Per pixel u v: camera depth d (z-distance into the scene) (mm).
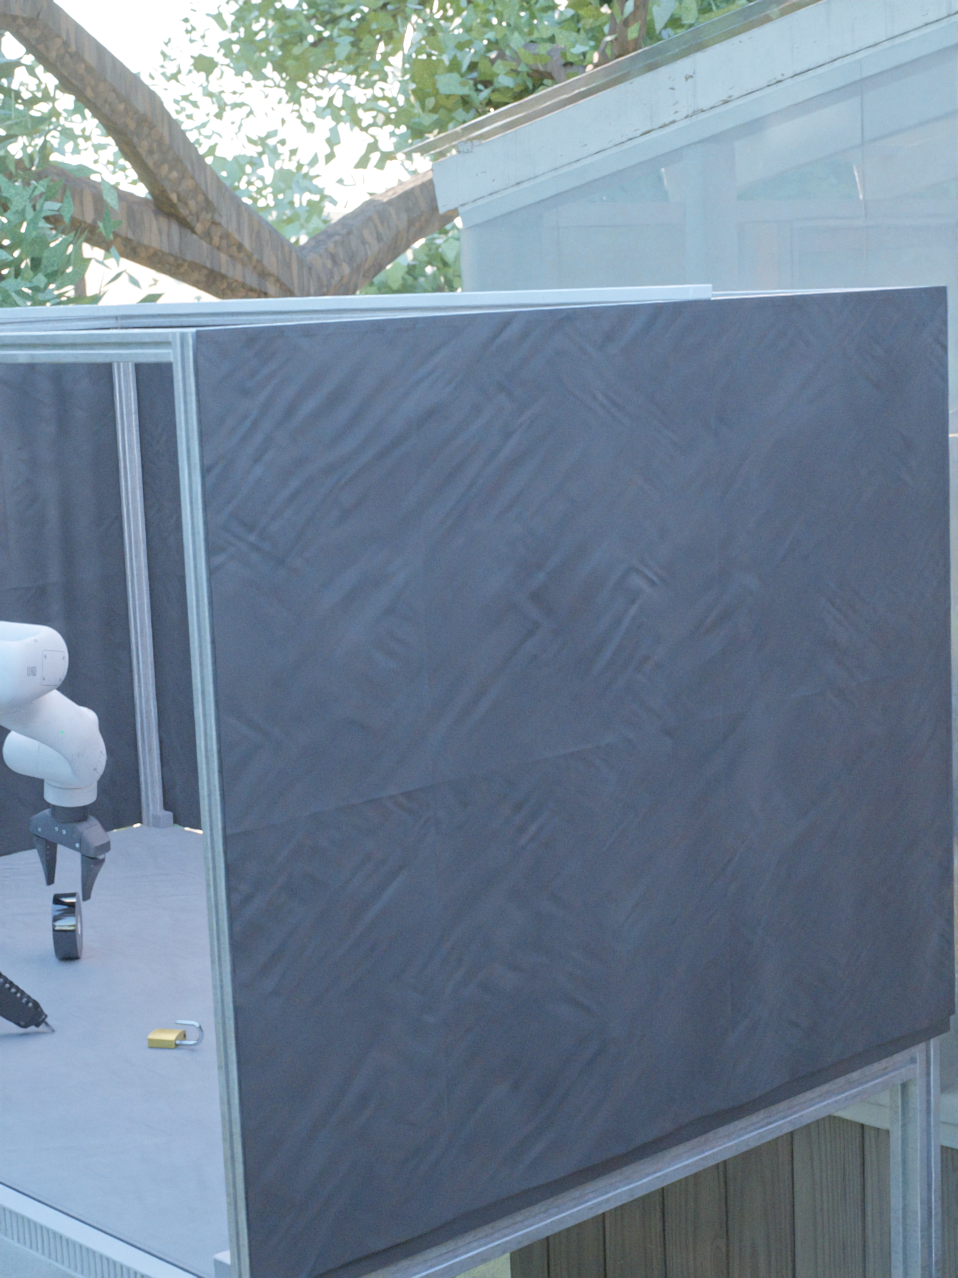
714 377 2638
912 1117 3073
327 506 2273
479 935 2464
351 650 2308
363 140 9764
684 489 2626
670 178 4429
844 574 2830
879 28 3336
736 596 2695
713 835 2707
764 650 2746
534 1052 2533
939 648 2978
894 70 3348
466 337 2377
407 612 2353
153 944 3553
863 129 4103
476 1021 2473
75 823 3408
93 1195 2577
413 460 2342
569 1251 4170
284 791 2263
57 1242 2497
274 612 2237
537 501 2464
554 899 2531
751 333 2679
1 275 6861
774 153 4248
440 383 2359
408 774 2372
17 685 2954
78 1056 3048
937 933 3025
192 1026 3153
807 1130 3734
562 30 8860
